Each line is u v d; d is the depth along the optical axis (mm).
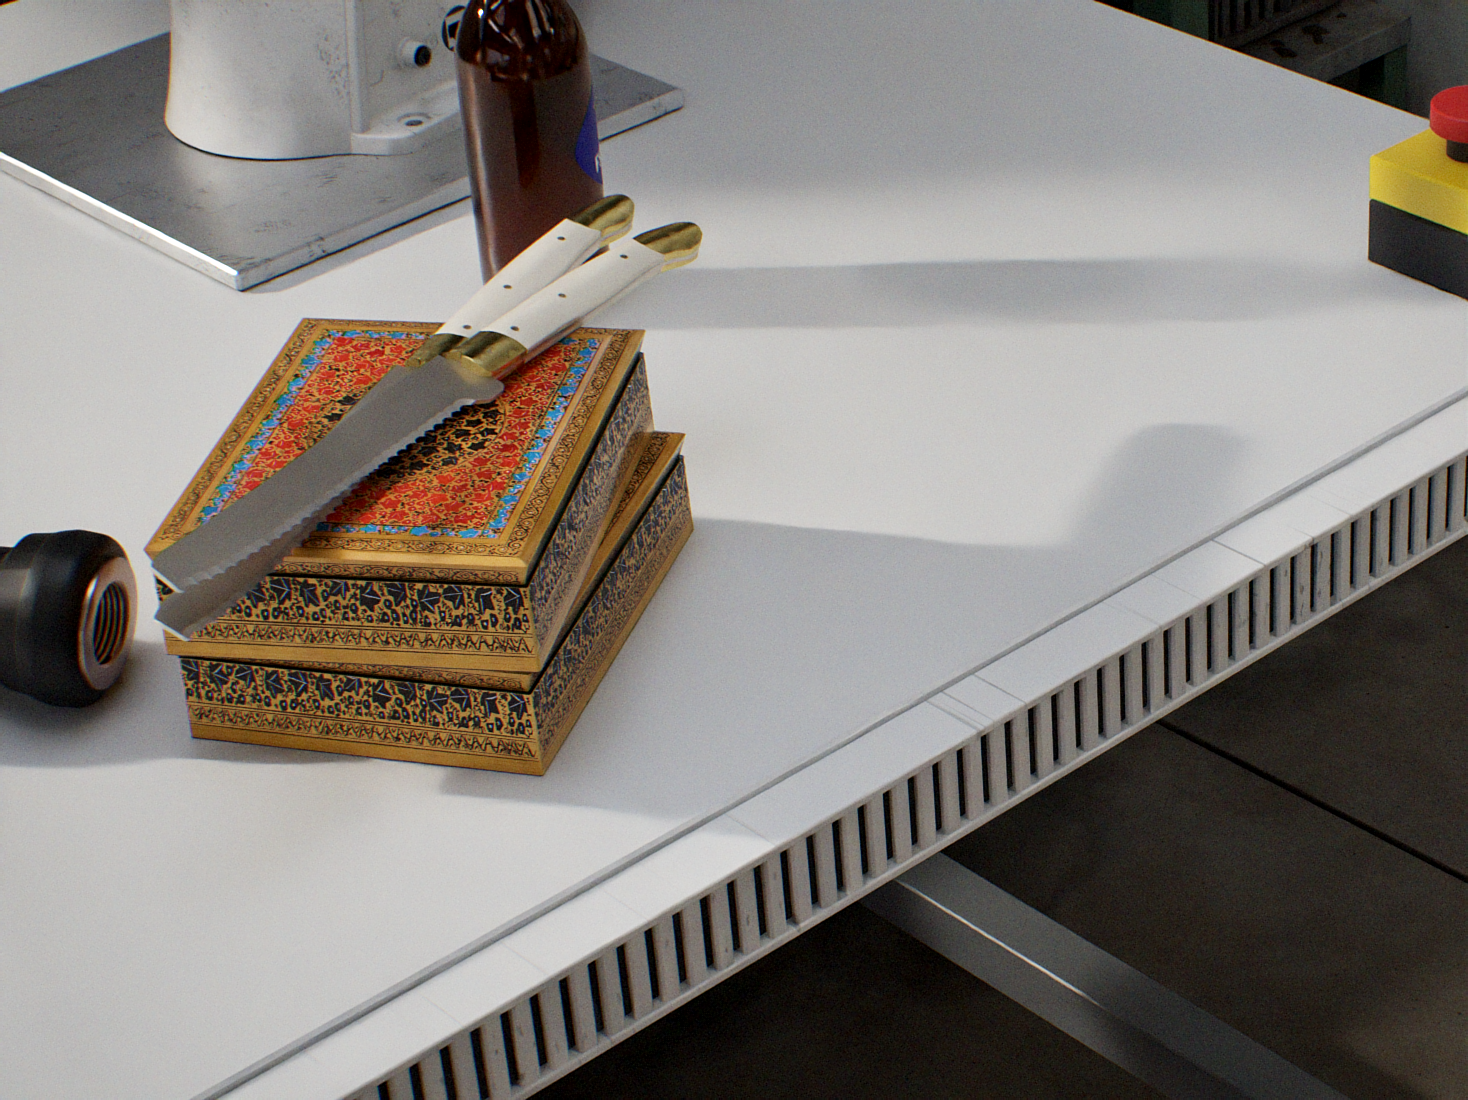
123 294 1585
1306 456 1423
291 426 1272
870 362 1506
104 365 1524
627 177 1680
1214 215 1624
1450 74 3421
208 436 1465
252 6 1654
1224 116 1722
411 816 1219
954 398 1475
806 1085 2437
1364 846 2664
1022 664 1298
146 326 1556
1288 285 1558
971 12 1849
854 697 1277
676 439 1356
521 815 1218
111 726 1274
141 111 1740
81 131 1720
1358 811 2704
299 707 1247
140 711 1283
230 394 1497
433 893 1179
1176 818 2703
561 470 1239
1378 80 3346
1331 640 2920
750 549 1371
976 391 1480
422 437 1262
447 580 1195
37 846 1210
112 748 1262
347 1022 1125
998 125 1720
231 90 1675
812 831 1213
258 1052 1108
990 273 1578
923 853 1264
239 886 1186
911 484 1412
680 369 1505
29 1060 1108
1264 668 2885
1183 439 1438
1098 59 1789
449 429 1266
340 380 1302
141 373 1517
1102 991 2167
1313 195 1639
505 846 1202
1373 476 1413
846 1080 2441
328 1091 1095
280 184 1658
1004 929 2226
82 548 1258
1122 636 1313
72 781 1244
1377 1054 2448
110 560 1268
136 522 1404
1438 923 2578
